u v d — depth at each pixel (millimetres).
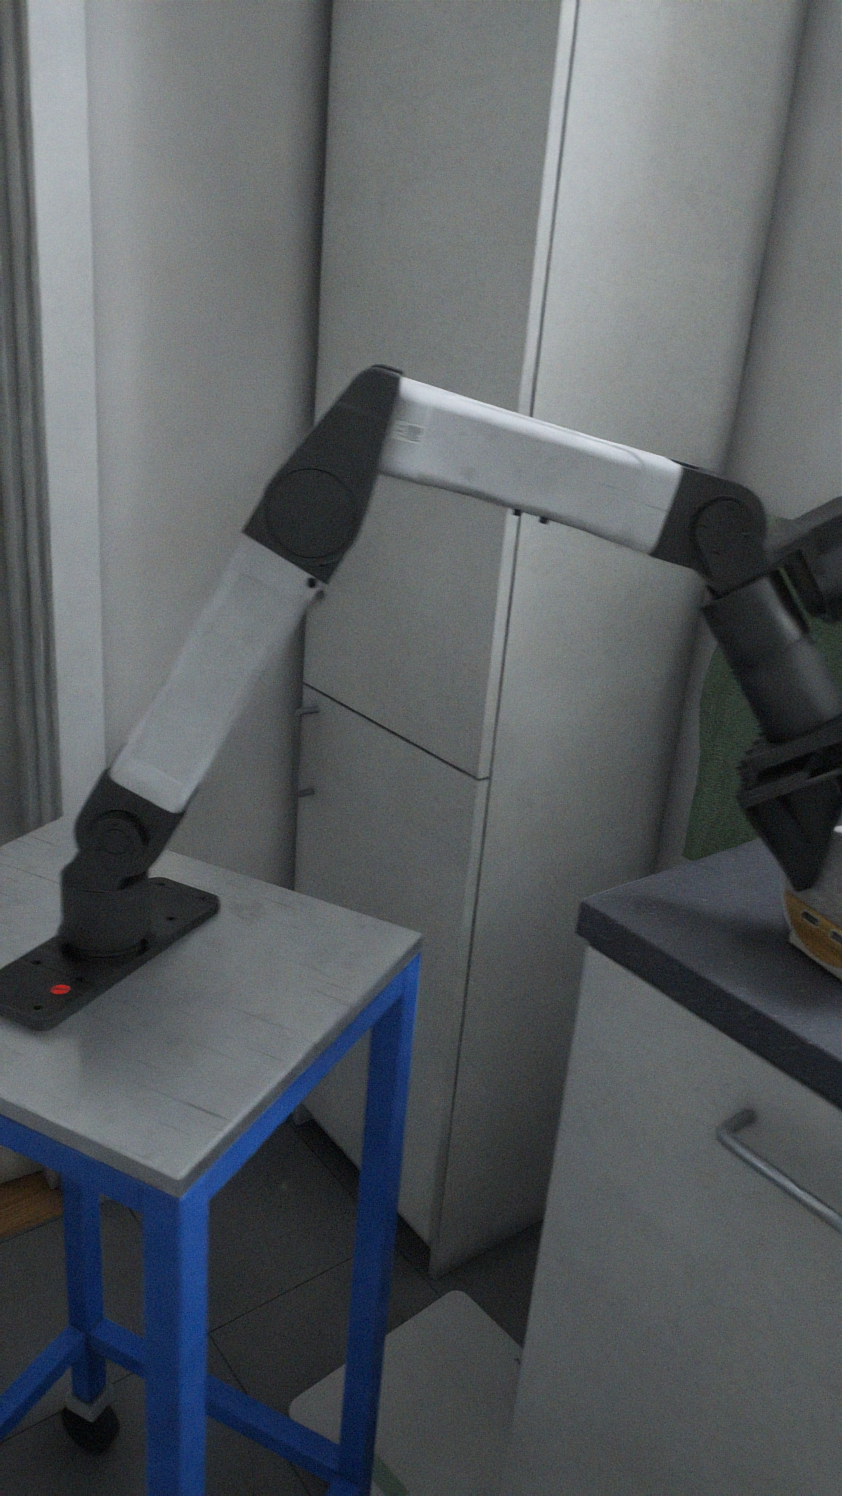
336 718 1493
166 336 1285
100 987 758
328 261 1336
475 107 1094
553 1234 897
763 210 1233
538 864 1386
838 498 704
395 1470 1277
